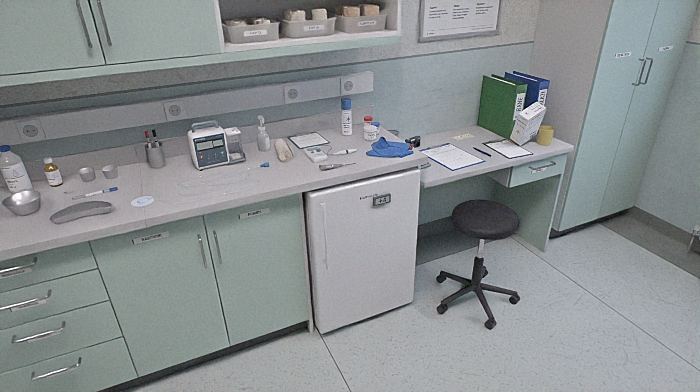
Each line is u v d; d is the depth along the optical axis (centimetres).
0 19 138.8
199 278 186.7
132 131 199.7
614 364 210.0
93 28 150.0
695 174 276.8
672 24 251.6
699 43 259.3
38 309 163.5
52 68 149.9
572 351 217.3
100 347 180.8
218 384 204.5
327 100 233.7
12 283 155.7
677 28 254.9
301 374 208.5
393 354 217.8
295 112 229.0
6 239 150.9
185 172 195.0
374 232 210.2
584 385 200.3
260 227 188.8
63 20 145.6
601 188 290.8
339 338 227.5
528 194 289.4
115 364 187.2
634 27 239.5
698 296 249.6
